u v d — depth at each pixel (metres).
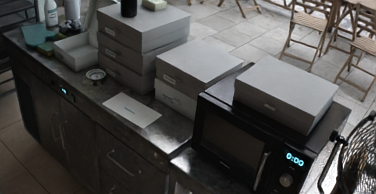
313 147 1.082
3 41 2.673
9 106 2.845
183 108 1.535
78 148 1.930
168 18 1.585
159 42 1.563
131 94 1.641
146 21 1.537
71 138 1.940
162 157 1.408
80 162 1.994
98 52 1.720
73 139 1.927
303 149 1.074
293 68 1.302
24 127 2.452
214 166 1.360
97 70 1.745
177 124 1.497
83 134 1.811
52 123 1.939
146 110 1.549
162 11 1.647
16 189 2.174
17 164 2.347
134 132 1.445
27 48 1.903
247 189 1.279
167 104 1.595
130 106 1.562
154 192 1.563
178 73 1.461
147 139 1.406
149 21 1.539
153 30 1.491
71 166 2.118
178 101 1.530
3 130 2.604
